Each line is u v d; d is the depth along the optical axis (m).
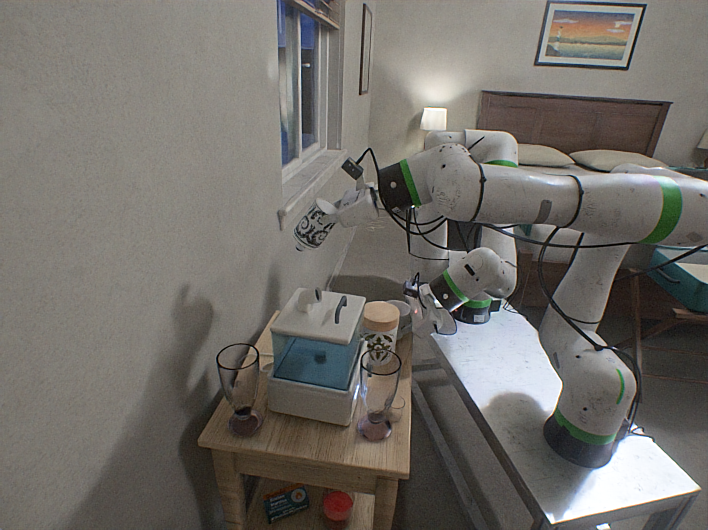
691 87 3.407
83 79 0.507
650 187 0.666
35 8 0.431
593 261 0.931
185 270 0.805
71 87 0.490
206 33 0.790
